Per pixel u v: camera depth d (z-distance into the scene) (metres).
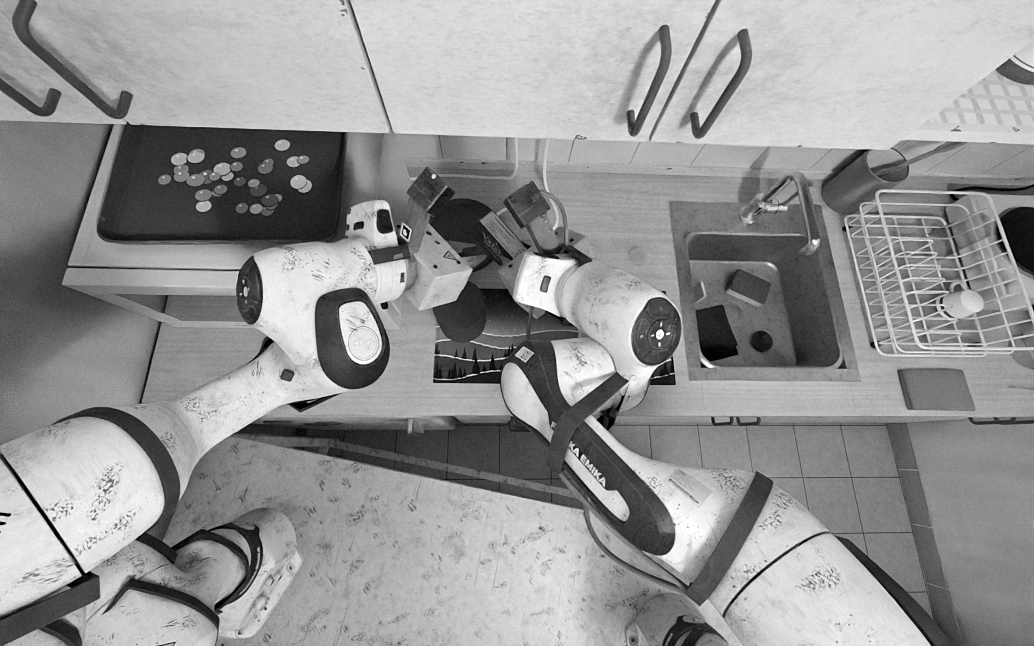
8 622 0.279
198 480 0.918
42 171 0.714
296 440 1.322
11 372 0.672
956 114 0.542
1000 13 0.369
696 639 0.726
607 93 0.452
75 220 0.770
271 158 0.751
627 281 0.484
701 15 0.371
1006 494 1.410
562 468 0.459
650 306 0.451
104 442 0.322
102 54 0.407
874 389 0.968
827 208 1.102
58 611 0.300
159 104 0.466
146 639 0.520
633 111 0.474
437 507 0.926
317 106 0.469
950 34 0.388
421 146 1.013
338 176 0.746
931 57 0.411
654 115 0.482
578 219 1.056
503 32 0.386
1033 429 1.342
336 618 0.858
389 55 0.408
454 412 0.907
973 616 1.502
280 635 0.845
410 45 0.398
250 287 0.448
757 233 1.068
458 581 0.887
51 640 0.431
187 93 0.452
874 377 0.976
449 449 1.717
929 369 0.988
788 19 0.374
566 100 0.461
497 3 0.360
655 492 0.369
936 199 1.127
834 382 0.968
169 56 0.409
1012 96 0.556
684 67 0.428
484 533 0.916
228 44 0.397
